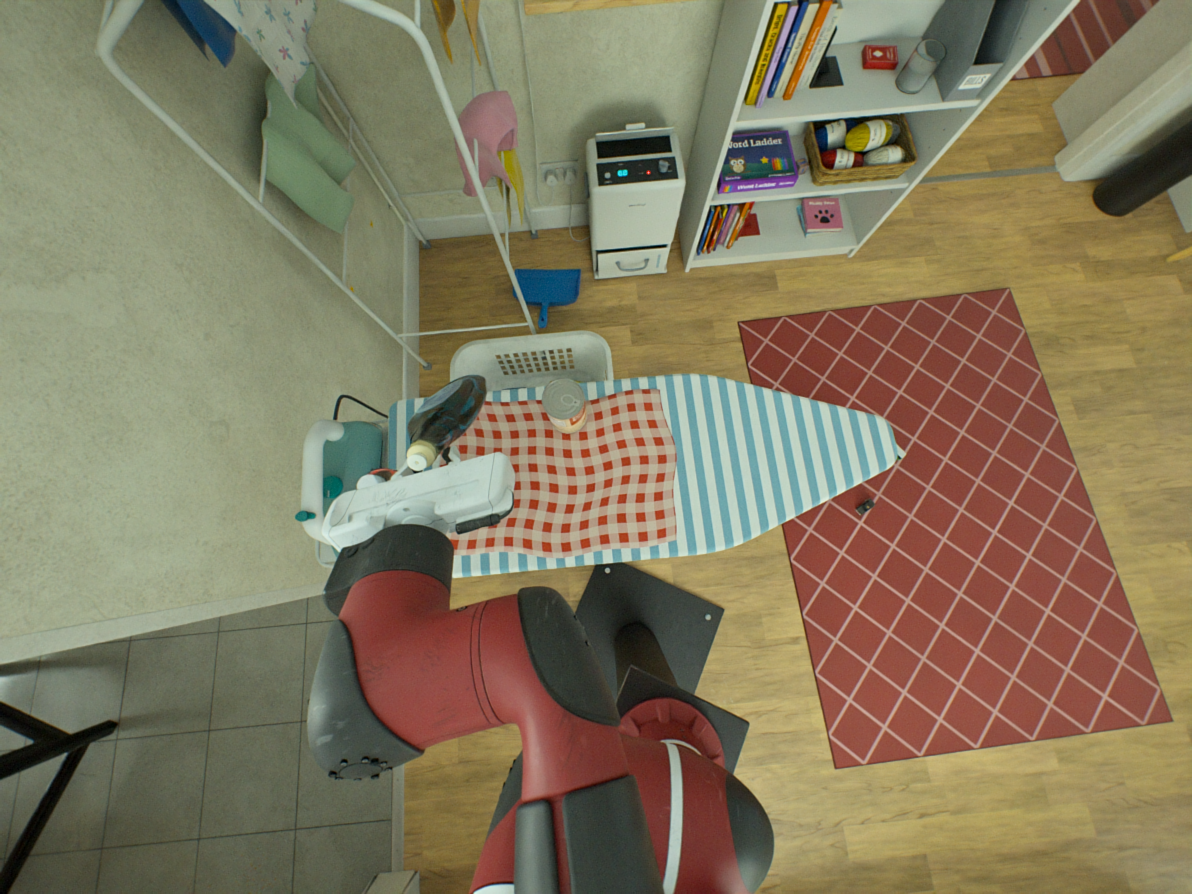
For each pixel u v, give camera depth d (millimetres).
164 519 722
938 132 1377
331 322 1248
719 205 1570
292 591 996
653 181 1394
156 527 708
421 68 1270
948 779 1462
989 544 1623
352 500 470
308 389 1119
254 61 1036
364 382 1398
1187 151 1640
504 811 436
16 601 534
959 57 1159
